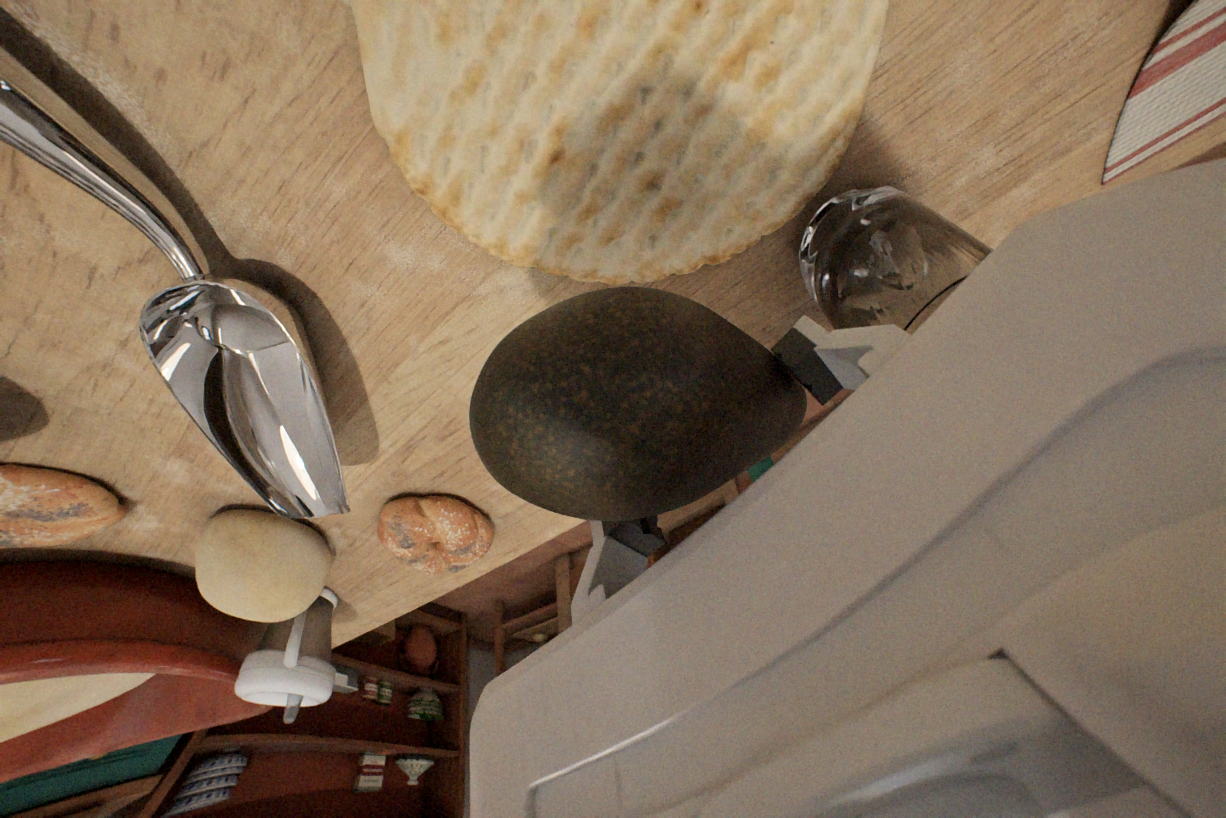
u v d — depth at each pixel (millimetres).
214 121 149
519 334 109
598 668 99
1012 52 163
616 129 168
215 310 196
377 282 210
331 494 249
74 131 134
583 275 213
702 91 158
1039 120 183
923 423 75
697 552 99
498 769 99
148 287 189
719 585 89
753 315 251
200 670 338
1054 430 56
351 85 148
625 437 97
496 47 139
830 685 63
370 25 129
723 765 67
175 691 498
